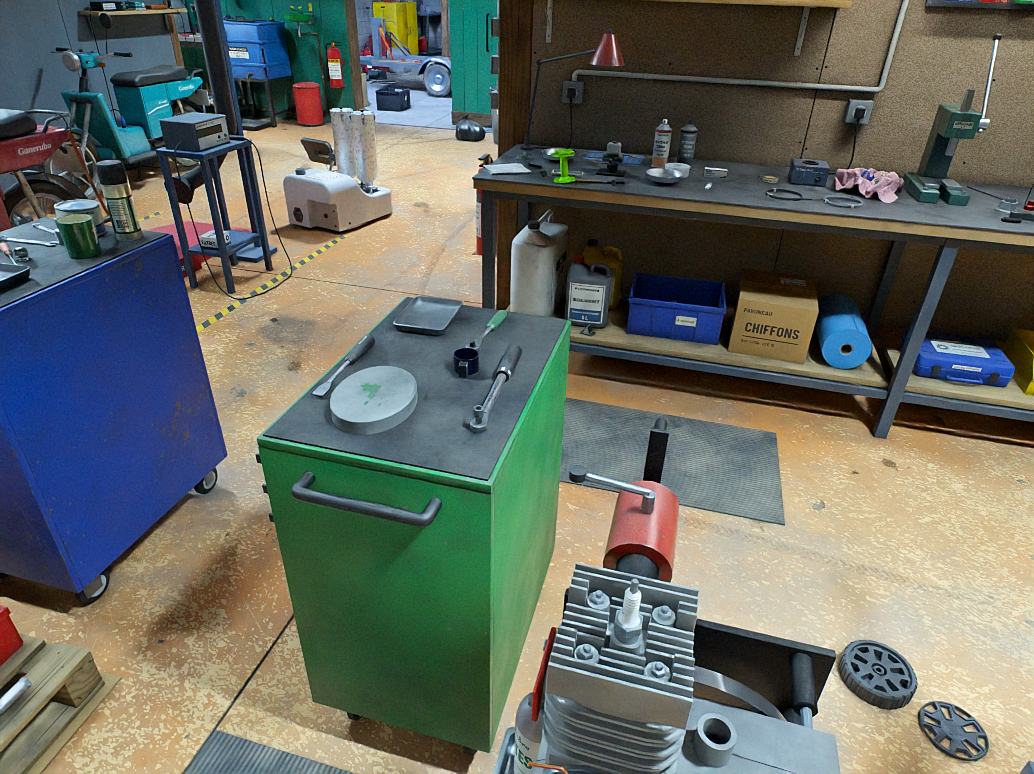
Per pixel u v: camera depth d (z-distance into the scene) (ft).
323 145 16.248
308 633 4.514
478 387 4.204
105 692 5.374
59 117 10.520
